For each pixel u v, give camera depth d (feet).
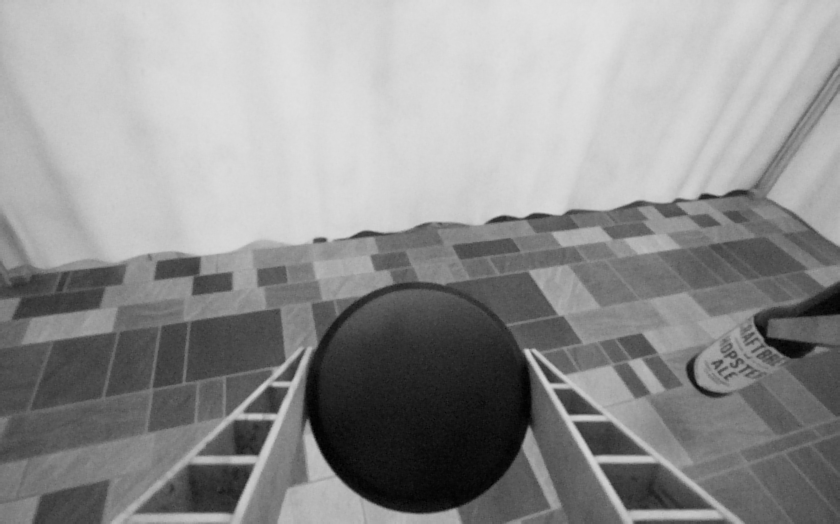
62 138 1.820
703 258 2.741
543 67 2.285
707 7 2.297
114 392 1.730
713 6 2.315
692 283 2.553
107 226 2.123
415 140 2.312
